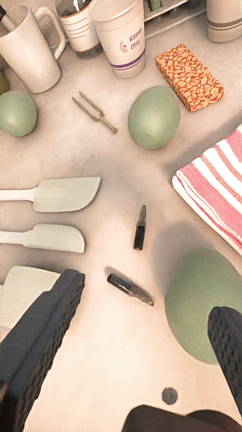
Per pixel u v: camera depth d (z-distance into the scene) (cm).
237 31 27.8
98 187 25.2
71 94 34.9
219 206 18.3
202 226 20.3
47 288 21.0
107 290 20.6
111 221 23.4
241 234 17.1
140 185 24.1
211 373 15.9
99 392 17.5
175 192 22.5
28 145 33.0
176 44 31.9
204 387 15.7
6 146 34.5
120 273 20.8
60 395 18.3
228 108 24.7
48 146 31.5
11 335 5.9
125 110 29.6
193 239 20.1
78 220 24.7
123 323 19.0
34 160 31.2
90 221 24.2
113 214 23.7
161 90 21.3
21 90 40.0
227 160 20.2
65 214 25.6
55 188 26.5
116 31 25.9
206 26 31.4
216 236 19.6
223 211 18.2
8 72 44.2
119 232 22.6
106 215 23.9
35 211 27.2
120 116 29.5
